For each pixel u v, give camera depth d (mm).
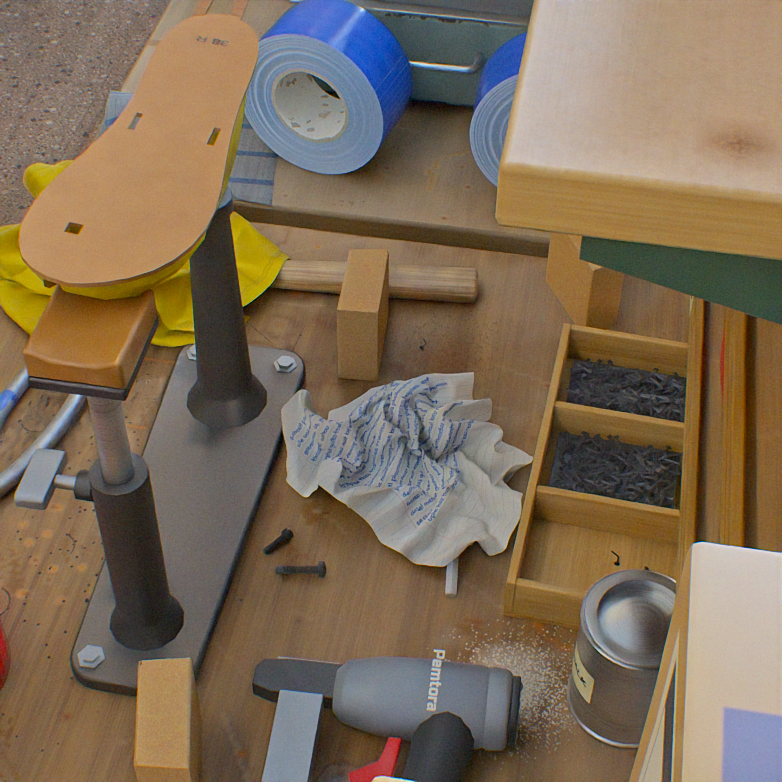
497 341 1117
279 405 1049
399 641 920
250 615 933
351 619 931
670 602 844
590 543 971
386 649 915
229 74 838
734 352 579
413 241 1230
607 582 847
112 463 794
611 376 1072
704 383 762
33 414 1056
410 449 1025
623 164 316
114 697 888
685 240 321
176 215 749
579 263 1091
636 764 148
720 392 758
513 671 904
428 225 1217
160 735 790
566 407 1019
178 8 1458
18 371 1088
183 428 1032
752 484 541
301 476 1007
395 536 974
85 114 2805
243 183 1252
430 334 1121
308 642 918
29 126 2775
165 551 954
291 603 940
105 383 717
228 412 1029
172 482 996
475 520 971
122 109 1304
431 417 1001
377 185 1254
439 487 1002
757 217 313
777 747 111
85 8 3083
